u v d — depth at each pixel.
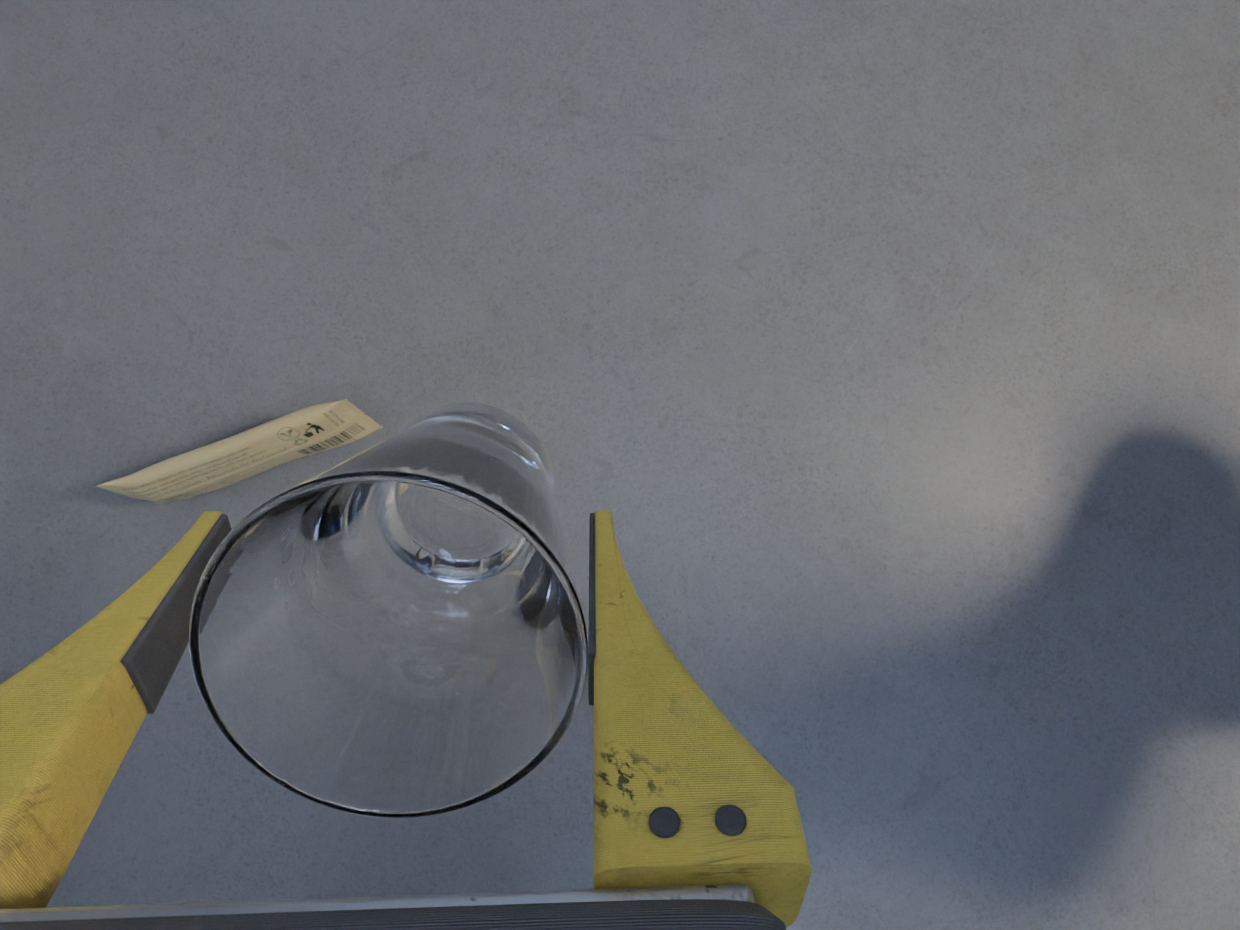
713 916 0.097
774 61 0.582
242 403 0.553
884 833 0.517
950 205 0.568
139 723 0.139
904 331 0.557
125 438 0.550
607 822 0.111
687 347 0.556
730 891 0.108
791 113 0.577
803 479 0.545
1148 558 0.538
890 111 0.577
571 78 0.581
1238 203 0.567
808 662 0.531
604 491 0.545
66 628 0.535
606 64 0.582
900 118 0.576
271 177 0.573
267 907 0.104
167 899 0.514
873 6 0.587
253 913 0.096
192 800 0.521
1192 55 0.581
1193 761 0.522
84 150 0.576
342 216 0.569
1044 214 0.567
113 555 0.541
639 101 0.578
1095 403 0.551
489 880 0.515
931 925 0.511
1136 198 0.568
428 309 0.560
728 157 0.573
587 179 0.571
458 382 0.554
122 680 0.133
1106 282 0.561
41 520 0.544
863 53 0.582
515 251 0.565
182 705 0.529
